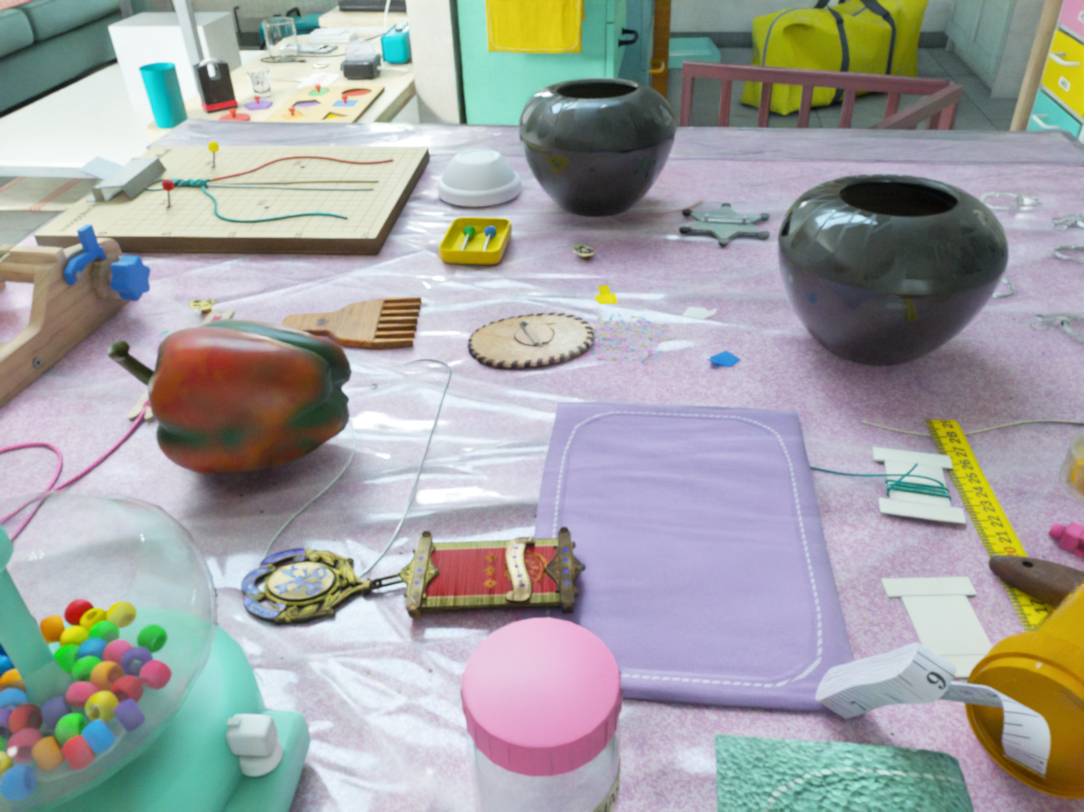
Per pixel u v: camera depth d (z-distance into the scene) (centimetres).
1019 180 72.0
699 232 65.5
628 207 67.9
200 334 40.2
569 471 42.5
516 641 25.7
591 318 55.3
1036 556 37.3
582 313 55.9
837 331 47.2
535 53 205.1
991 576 36.5
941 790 25.5
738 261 61.3
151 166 73.8
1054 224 64.7
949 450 43.2
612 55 203.1
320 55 237.5
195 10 445.0
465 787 29.4
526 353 51.4
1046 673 26.7
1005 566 35.7
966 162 75.7
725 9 410.8
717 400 47.5
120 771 26.3
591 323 54.8
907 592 35.7
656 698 31.8
